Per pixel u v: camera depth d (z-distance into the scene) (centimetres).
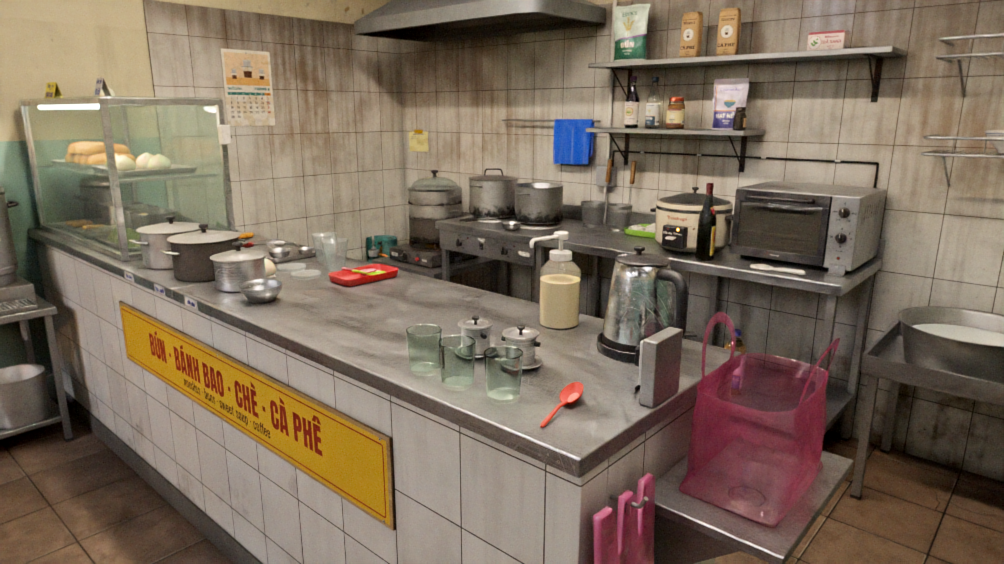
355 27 368.5
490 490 117.7
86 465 261.9
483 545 121.9
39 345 306.8
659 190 325.1
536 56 360.0
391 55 427.6
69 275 271.3
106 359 258.2
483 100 391.7
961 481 251.1
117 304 237.1
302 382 156.5
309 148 394.2
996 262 239.7
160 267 218.7
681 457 131.1
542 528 110.5
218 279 191.7
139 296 220.4
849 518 228.1
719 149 301.0
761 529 108.7
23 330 265.9
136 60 317.6
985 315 239.1
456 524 126.3
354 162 419.9
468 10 307.1
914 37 243.9
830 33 248.8
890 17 247.8
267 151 374.5
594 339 152.2
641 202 333.0
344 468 149.0
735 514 112.8
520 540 114.8
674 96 310.9
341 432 147.0
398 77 434.7
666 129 291.1
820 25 264.1
